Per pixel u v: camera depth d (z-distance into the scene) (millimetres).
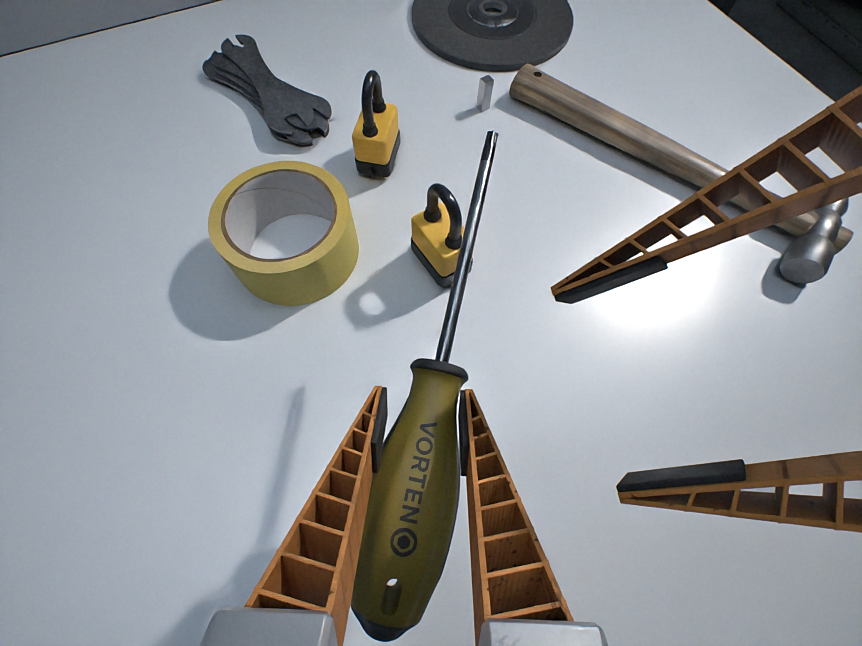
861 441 289
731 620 246
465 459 148
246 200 319
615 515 268
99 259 337
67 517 262
